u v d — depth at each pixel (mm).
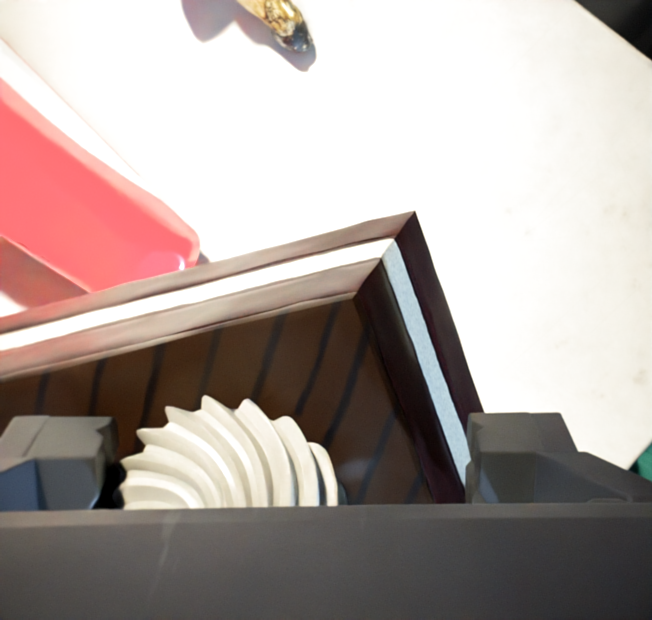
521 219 438
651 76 422
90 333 202
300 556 127
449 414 203
